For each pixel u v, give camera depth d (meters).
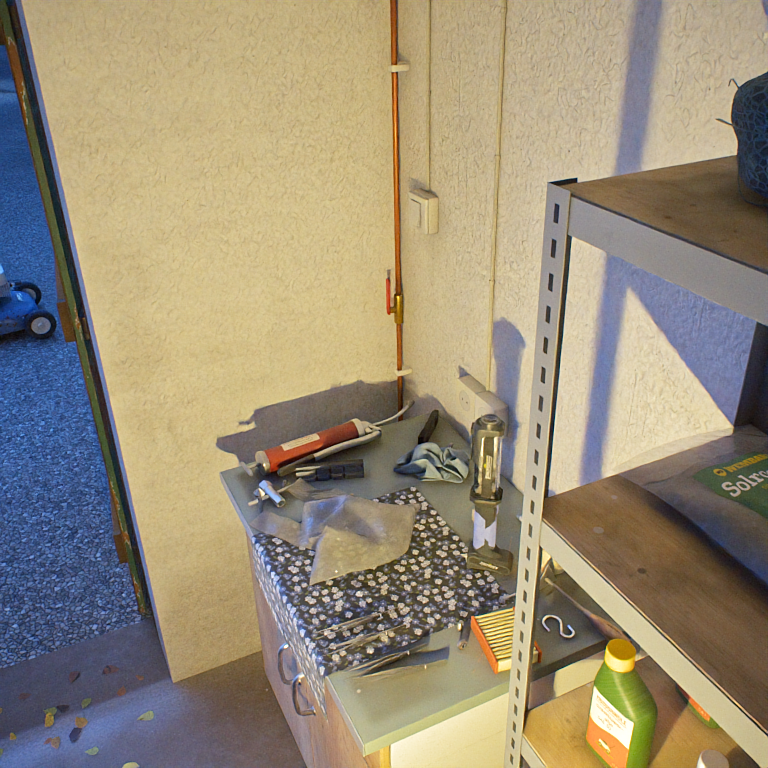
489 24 1.537
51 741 2.274
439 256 1.942
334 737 1.638
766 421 1.145
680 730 1.201
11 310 4.550
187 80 1.717
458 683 1.376
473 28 1.589
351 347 2.197
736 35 1.049
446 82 1.727
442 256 1.928
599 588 0.919
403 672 1.389
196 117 1.758
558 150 1.437
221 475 1.929
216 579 2.343
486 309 1.798
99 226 1.768
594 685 1.126
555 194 0.819
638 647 1.554
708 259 0.659
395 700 1.349
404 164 1.997
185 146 1.774
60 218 2.107
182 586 2.300
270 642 2.077
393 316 2.213
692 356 1.256
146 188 1.777
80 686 2.442
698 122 1.139
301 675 1.690
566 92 1.381
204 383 2.049
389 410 2.351
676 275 0.696
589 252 1.425
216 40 1.707
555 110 1.418
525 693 1.154
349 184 1.985
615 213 0.750
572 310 1.510
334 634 1.479
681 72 1.145
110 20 1.605
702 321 1.220
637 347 1.368
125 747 2.253
